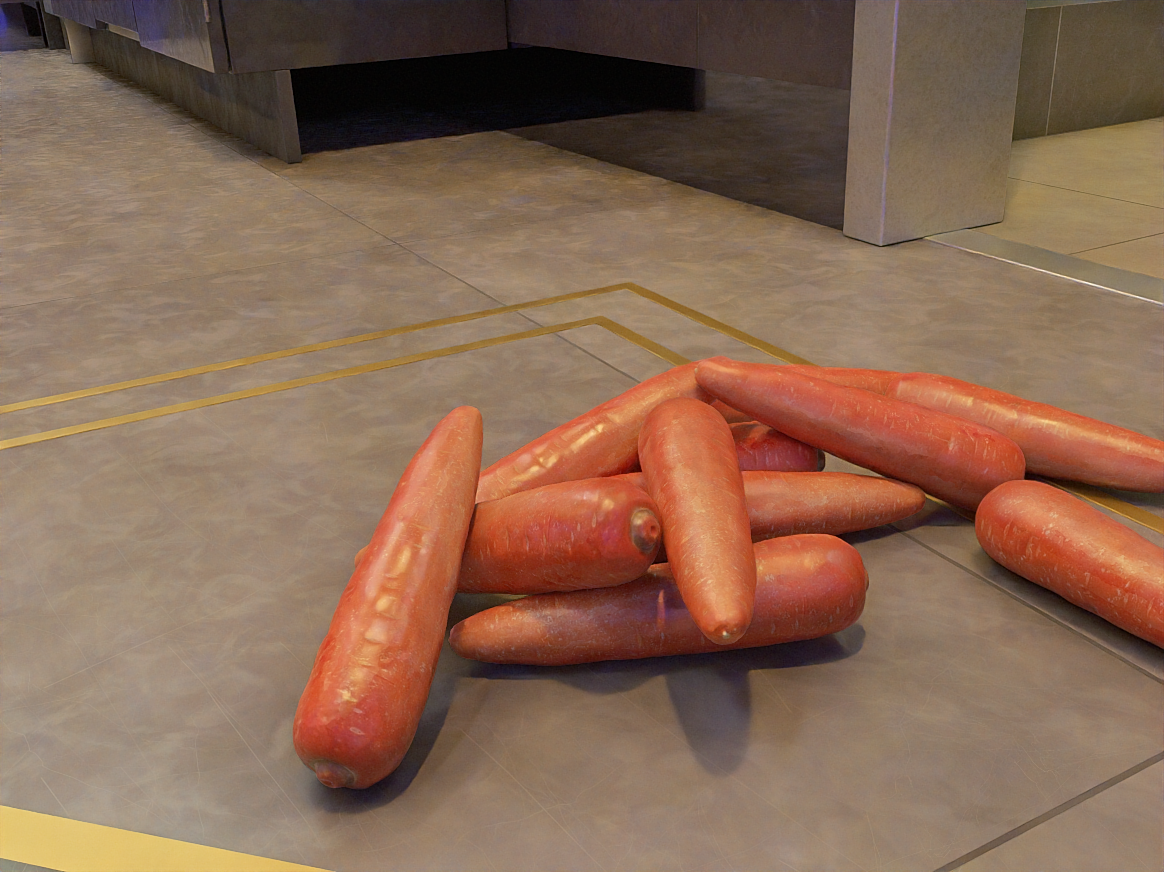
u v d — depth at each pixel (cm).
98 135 169.5
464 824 36.3
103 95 213.8
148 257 103.0
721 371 51.3
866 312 81.3
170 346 80.2
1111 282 85.0
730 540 38.5
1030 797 36.5
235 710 42.1
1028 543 46.1
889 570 49.4
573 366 73.5
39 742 40.9
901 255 94.4
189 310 87.8
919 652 43.8
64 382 74.4
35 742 40.9
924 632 45.0
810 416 51.0
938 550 50.7
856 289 86.3
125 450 64.0
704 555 37.8
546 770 38.5
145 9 164.6
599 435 50.8
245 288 92.7
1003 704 40.8
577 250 99.6
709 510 39.9
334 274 95.5
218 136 164.4
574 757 39.0
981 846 34.6
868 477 52.0
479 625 42.9
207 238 108.7
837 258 94.2
